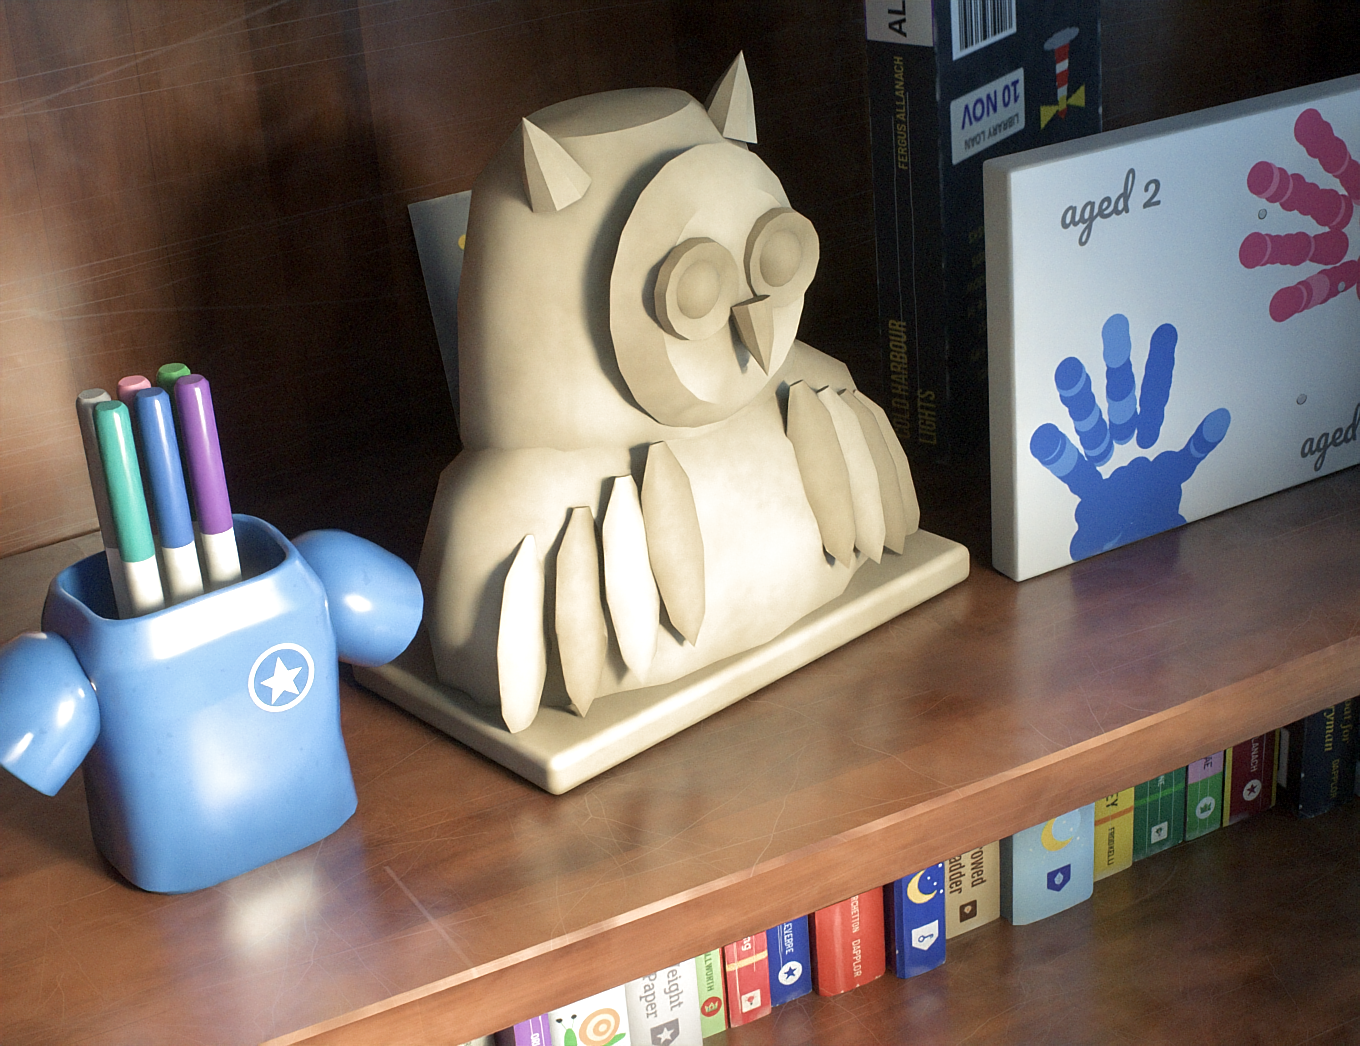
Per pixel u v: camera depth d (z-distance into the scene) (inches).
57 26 32.49
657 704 28.36
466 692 28.96
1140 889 41.16
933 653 30.00
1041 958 39.61
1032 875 40.13
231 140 34.38
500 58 35.93
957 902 40.14
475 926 25.37
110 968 25.14
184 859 26.12
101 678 25.00
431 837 27.06
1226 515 32.87
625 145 27.36
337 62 34.70
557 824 27.10
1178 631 29.96
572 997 25.37
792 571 29.35
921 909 38.95
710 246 26.83
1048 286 29.88
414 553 33.95
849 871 26.61
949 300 34.06
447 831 27.15
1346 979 38.21
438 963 24.80
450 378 36.68
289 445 36.69
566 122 27.73
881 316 34.80
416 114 35.62
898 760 27.73
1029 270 29.64
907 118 33.02
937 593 31.31
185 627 25.15
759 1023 38.70
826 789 27.29
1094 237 29.96
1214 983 38.50
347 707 30.00
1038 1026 37.94
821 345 40.03
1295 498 33.17
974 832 27.33
